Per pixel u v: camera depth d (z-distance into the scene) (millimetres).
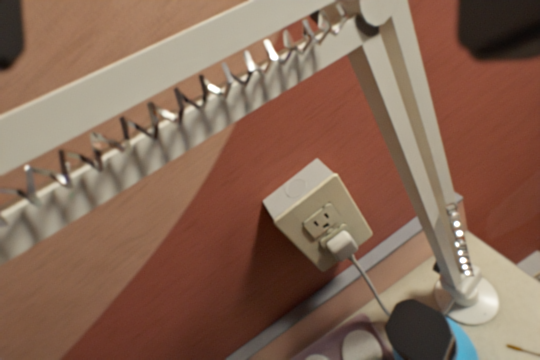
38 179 205
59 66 175
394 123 162
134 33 180
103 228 243
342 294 408
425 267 440
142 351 348
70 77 180
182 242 281
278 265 351
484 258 407
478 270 334
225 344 404
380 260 391
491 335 355
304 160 280
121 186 93
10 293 245
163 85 90
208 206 269
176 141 98
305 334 433
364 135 290
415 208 233
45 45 168
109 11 170
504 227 524
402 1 134
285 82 114
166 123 95
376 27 130
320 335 452
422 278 433
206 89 87
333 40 120
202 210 269
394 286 447
